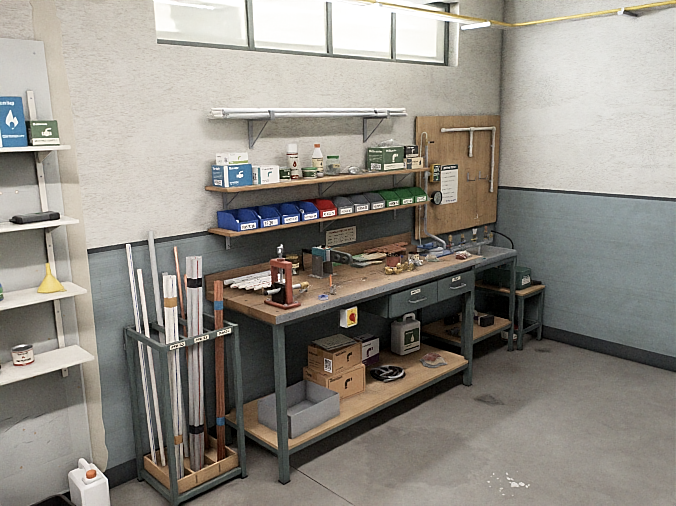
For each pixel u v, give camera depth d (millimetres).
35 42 2486
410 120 4187
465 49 4497
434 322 4657
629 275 4389
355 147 3858
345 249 3893
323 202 3608
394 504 2858
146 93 2857
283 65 3378
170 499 2853
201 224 3163
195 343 2780
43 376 2702
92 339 2848
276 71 3351
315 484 3026
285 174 3297
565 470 3110
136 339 2843
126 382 3002
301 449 3350
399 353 4161
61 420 2788
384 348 4354
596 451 3282
